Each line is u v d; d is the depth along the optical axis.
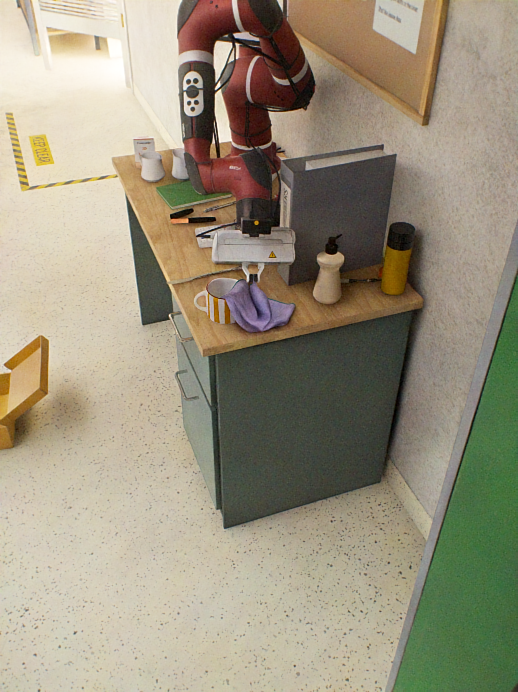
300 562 1.966
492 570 0.852
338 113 1.979
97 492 2.160
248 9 1.590
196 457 2.152
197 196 2.140
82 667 1.724
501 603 0.849
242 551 1.994
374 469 2.142
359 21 1.732
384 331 1.769
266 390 1.748
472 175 1.448
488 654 0.907
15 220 3.550
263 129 2.191
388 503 2.134
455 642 0.992
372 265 1.850
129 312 2.920
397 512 2.107
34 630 1.800
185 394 1.882
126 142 4.369
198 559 1.972
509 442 0.760
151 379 2.583
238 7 1.590
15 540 2.018
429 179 1.606
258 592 1.891
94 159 4.159
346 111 1.930
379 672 1.719
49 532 2.041
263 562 1.965
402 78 1.601
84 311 2.923
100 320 2.873
